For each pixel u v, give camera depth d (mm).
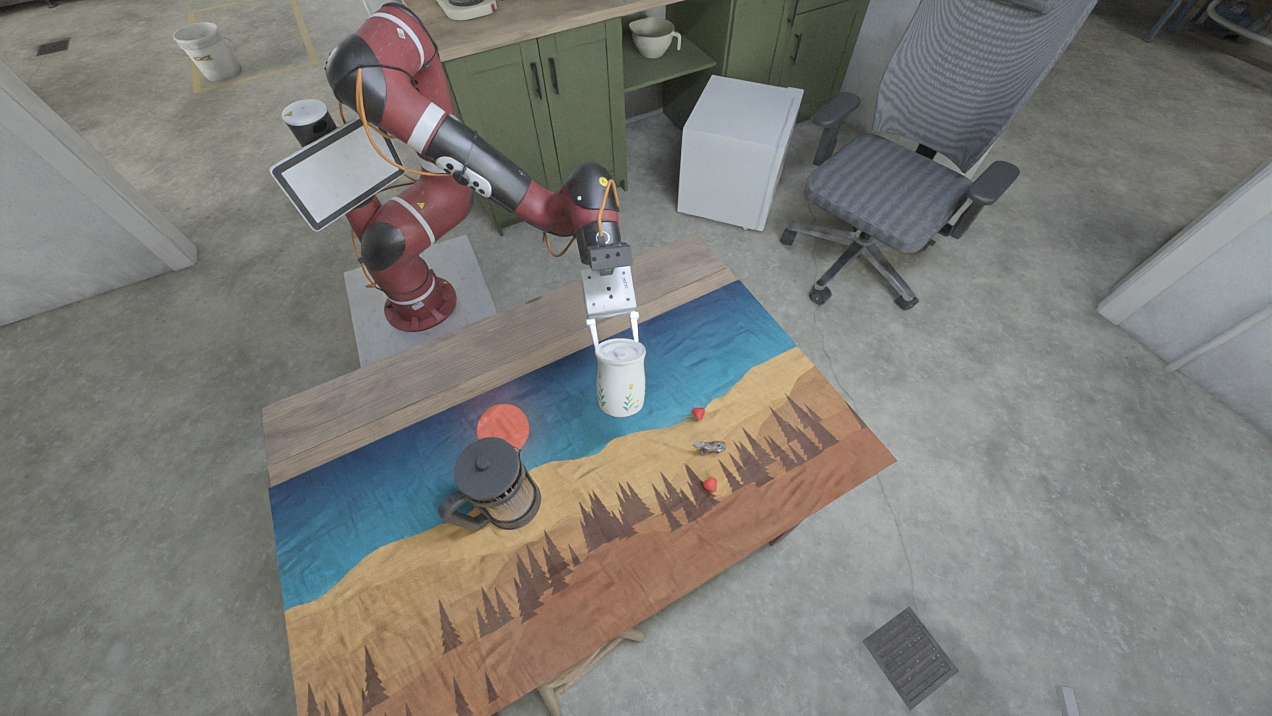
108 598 1566
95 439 1870
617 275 875
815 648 1484
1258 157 2794
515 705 1410
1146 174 2713
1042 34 1541
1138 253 2381
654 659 1470
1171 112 3046
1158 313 1997
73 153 1862
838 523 1686
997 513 1702
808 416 1073
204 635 1509
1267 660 1458
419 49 880
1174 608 1536
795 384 1117
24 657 1477
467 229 2494
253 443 1858
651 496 978
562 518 955
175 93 3220
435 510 965
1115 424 1884
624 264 774
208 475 1790
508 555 918
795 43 2442
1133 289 2030
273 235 2478
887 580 1586
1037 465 1796
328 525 950
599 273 871
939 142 1931
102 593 1575
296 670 819
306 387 1991
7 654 1482
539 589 886
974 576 1591
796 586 1578
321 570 905
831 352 2073
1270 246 1645
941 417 1904
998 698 1412
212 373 2030
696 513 959
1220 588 1567
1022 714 1392
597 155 2371
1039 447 1834
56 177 1894
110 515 1711
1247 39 3374
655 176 2719
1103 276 2300
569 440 1045
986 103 1735
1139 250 2392
